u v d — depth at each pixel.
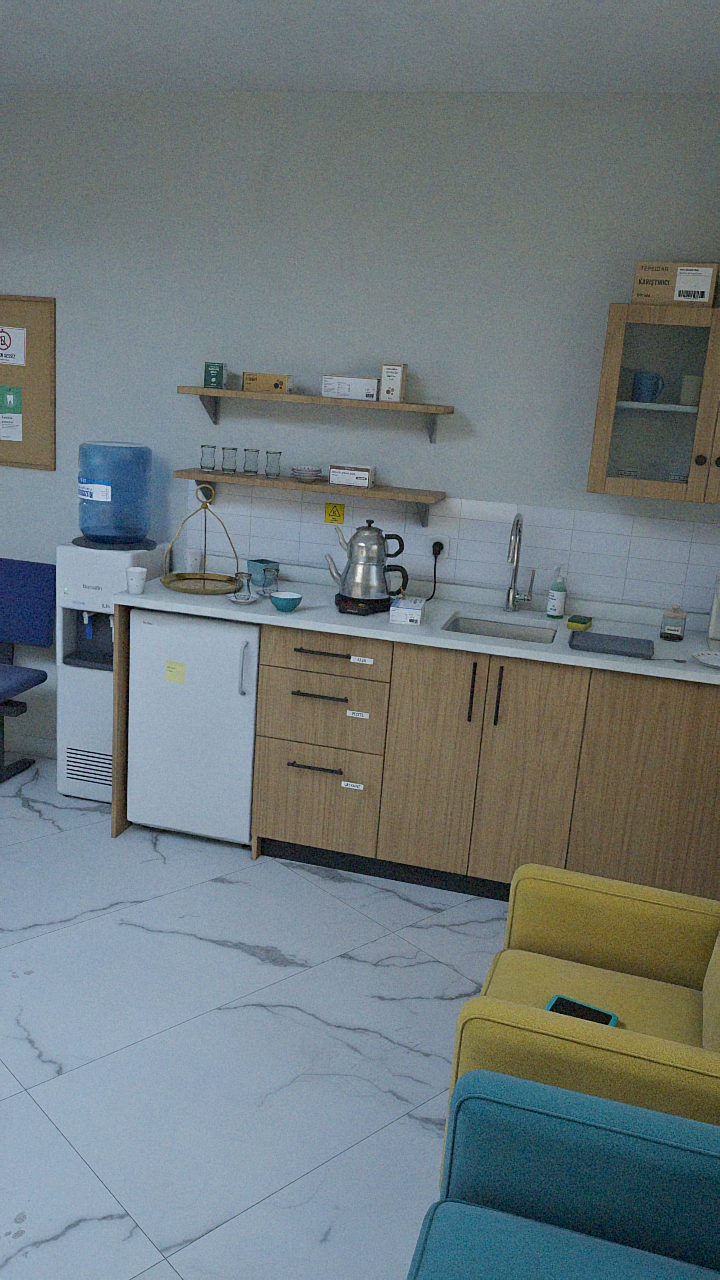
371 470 3.619
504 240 3.462
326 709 3.390
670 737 3.112
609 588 3.618
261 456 3.855
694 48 2.818
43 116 3.785
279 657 3.393
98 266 3.858
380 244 3.571
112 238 3.819
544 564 3.660
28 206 3.878
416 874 3.509
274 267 3.685
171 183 3.715
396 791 3.389
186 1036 2.636
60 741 3.945
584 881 2.329
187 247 3.752
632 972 2.310
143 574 3.478
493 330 3.535
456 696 3.262
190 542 4.001
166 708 3.581
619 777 3.181
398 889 3.477
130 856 3.573
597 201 3.360
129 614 3.571
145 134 3.701
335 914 3.286
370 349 3.660
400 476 3.734
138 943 3.042
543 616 3.603
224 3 2.732
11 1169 2.166
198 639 3.489
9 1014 2.673
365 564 3.457
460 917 3.324
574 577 3.642
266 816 3.538
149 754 3.640
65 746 3.944
